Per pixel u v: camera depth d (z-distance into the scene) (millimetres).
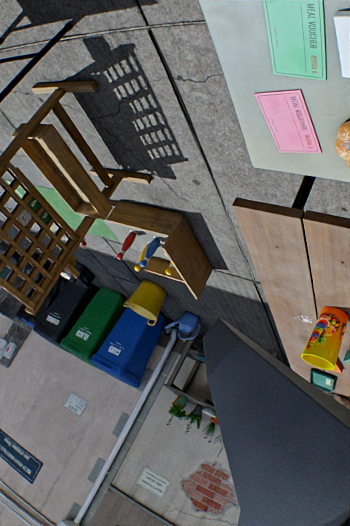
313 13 380
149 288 3999
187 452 4224
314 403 94
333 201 1764
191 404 4507
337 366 1207
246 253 2585
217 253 2788
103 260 4229
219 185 2099
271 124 548
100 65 1730
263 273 954
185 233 2607
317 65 433
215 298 3567
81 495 4334
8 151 1797
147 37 1472
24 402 5299
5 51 1946
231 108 1596
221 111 1637
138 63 1618
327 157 550
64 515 4257
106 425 4720
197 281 2884
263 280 986
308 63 437
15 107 2395
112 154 2342
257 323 3596
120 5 1389
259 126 566
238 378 117
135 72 1674
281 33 420
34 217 1987
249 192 2021
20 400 5339
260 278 985
